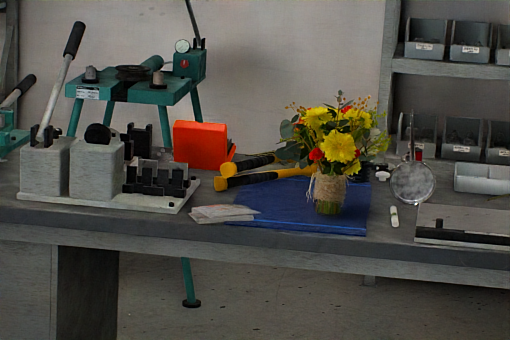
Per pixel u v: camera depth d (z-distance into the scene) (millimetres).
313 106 5595
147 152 3457
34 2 5664
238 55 5591
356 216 3050
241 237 2925
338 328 4774
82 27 3257
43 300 3103
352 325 4812
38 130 3040
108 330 3630
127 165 3182
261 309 4921
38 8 5668
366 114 2949
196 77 5186
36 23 5684
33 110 5775
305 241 2906
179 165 3163
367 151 3056
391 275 2932
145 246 2999
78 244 3021
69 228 2978
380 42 5493
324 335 4699
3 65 5585
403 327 4821
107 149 3006
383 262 2928
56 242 3028
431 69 5014
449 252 2866
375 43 5497
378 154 5116
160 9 5593
